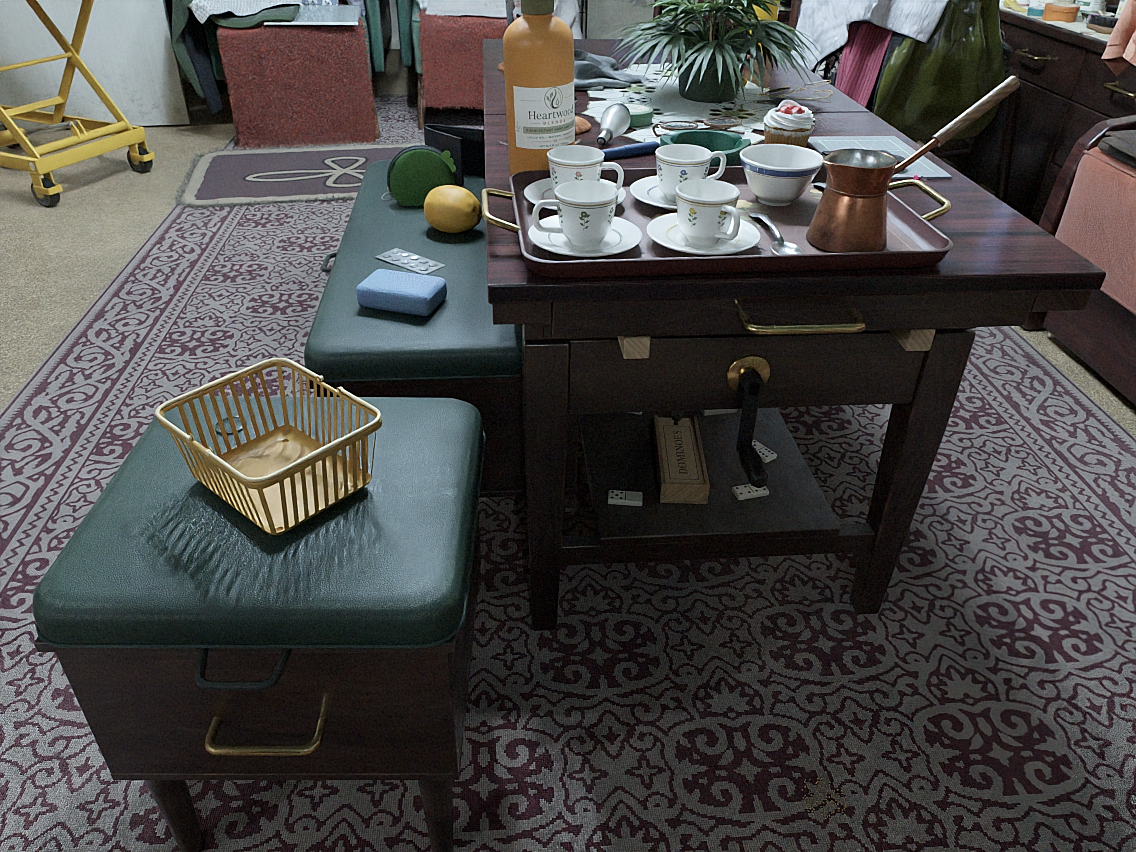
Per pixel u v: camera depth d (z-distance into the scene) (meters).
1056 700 1.145
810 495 1.229
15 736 1.077
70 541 0.767
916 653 1.209
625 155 1.126
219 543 0.758
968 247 0.886
